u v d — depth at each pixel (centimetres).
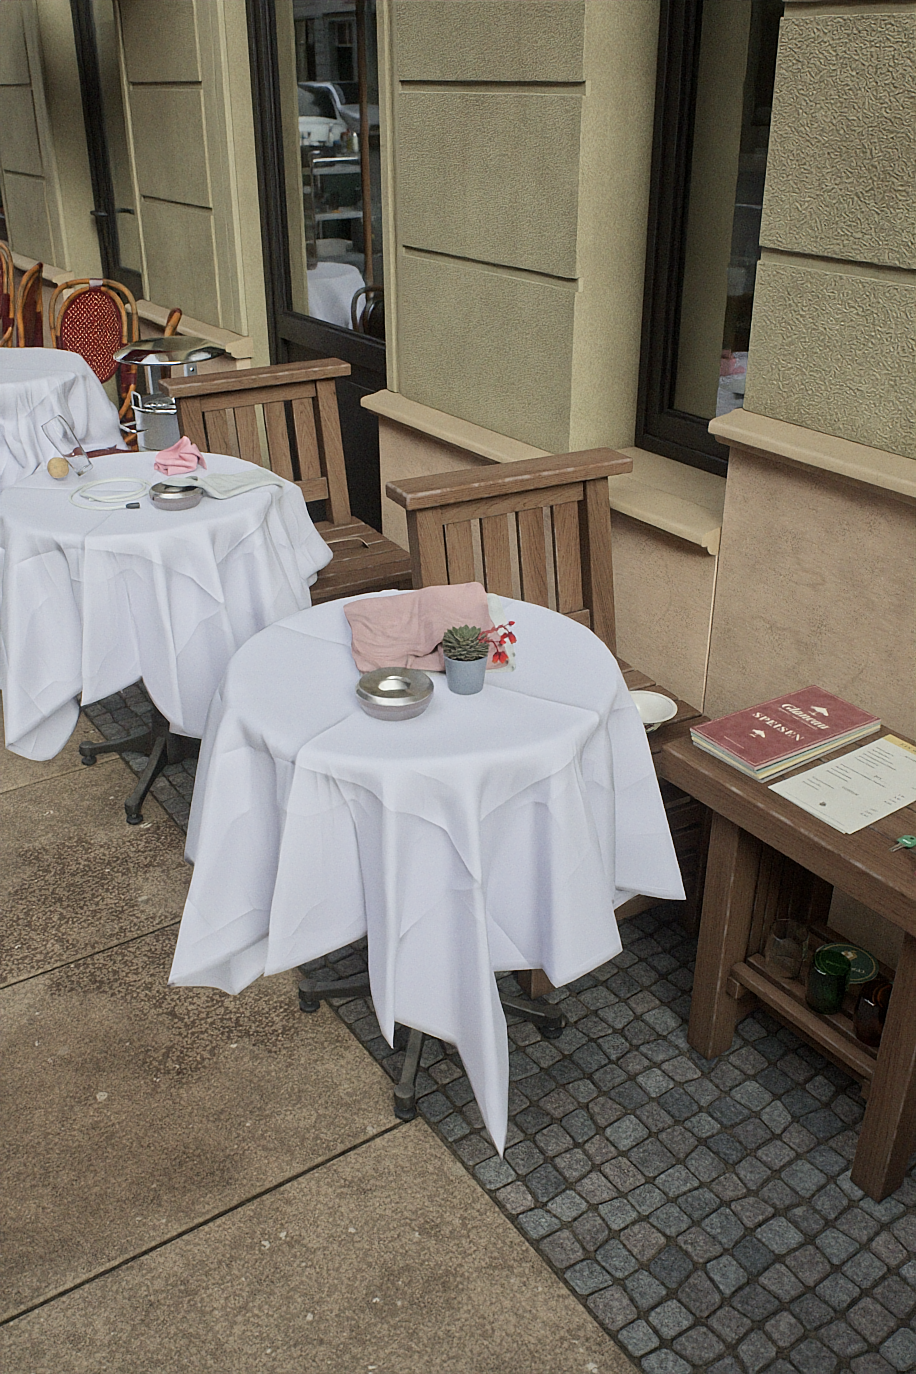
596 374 264.5
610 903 179.4
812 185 196.5
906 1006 171.0
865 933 227.4
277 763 170.3
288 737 169.7
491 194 267.4
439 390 306.0
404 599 207.8
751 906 206.8
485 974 170.5
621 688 186.1
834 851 169.7
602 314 259.1
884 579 202.4
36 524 249.4
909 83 177.1
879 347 194.2
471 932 171.0
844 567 208.9
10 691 253.3
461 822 165.4
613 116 241.2
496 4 249.0
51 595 254.5
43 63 494.6
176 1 372.7
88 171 521.4
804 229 200.2
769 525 221.0
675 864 198.4
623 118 242.8
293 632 201.8
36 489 271.7
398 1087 202.1
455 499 225.6
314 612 208.5
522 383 276.3
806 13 189.4
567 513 244.9
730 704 242.4
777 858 205.7
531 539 242.4
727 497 228.0
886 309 191.2
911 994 169.6
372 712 174.1
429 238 292.0
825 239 197.2
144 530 245.9
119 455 294.0
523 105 250.5
